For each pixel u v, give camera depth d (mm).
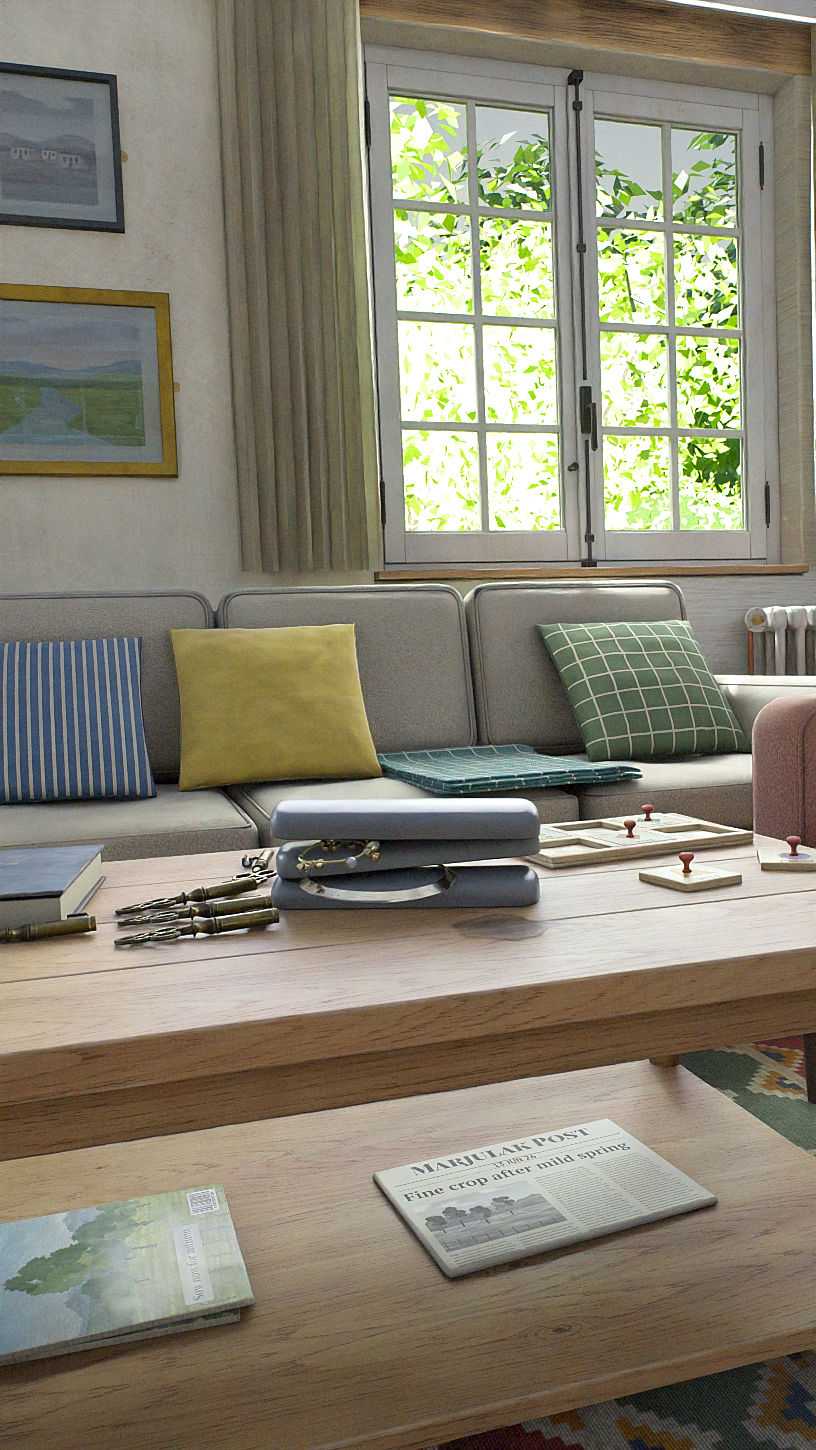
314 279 2573
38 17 2445
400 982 726
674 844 1146
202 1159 1158
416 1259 950
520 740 2448
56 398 2490
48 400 2485
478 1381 787
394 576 2711
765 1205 1019
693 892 960
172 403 2547
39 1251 965
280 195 2559
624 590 2576
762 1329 834
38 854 1077
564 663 2369
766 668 2965
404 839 938
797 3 2844
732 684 2500
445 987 712
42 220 2448
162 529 2578
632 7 2852
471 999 699
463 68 2837
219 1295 887
